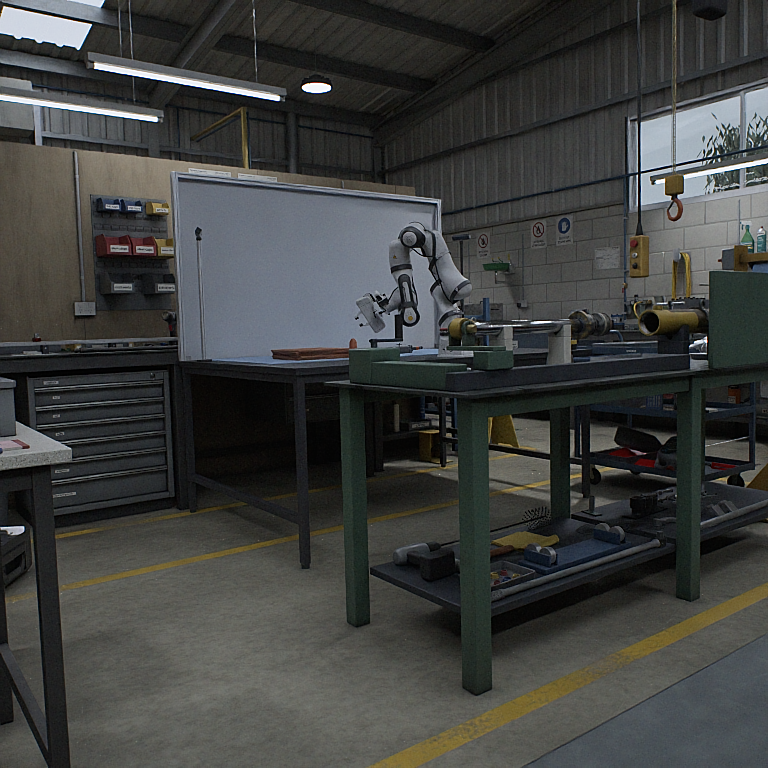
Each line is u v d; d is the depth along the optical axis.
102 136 7.894
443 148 8.982
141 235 4.599
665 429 6.553
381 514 3.878
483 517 1.943
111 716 1.906
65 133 7.672
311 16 7.282
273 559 3.172
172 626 2.479
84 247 4.405
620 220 7.008
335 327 4.565
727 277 2.562
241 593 2.773
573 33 7.275
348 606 2.457
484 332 2.163
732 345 2.602
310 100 9.188
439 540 3.385
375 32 7.712
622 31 6.825
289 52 7.839
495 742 1.742
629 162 6.891
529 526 2.879
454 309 3.610
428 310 5.005
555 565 2.352
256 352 4.250
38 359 3.608
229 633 2.410
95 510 3.889
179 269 3.931
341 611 2.572
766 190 5.888
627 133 6.887
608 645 2.245
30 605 2.703
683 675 2.042
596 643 2.261
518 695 1.959
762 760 0.167
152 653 2.275
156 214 4.587
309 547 3.036
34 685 2.084
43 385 3.667
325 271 4.503
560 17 7.293
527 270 8.007
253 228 4.202
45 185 4.260
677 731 0.180
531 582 2.200
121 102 7.992
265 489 4.555
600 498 4.094
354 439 2.388
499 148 8.226
